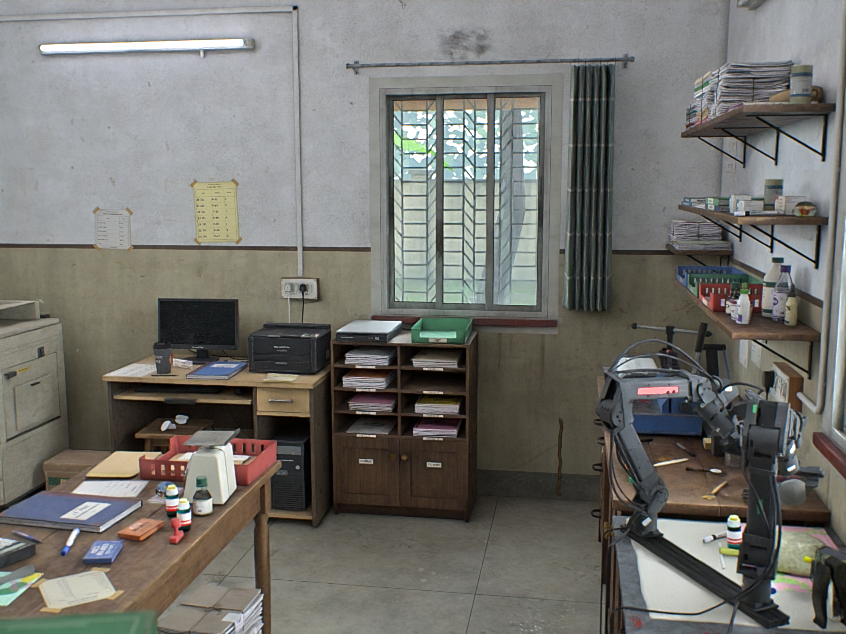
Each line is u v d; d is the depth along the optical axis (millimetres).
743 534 1978
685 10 4415
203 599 2945
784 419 1927
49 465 4748
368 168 4789
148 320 5126
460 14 4595
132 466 3015
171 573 2256
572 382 4774
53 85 5015
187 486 2662
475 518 4609
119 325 5160
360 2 4670
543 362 4784
